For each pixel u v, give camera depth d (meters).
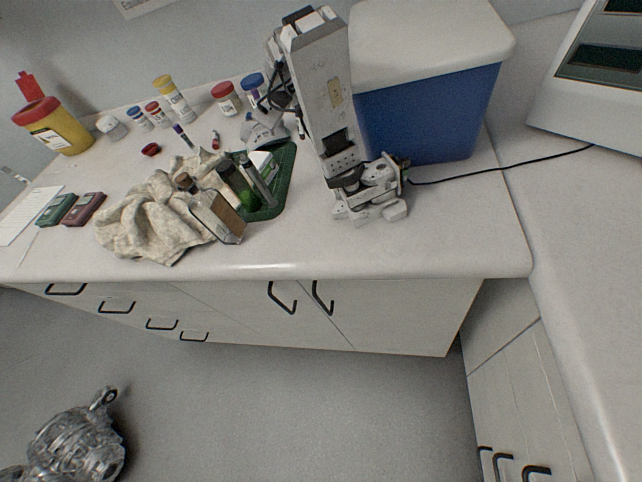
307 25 0.208
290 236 0.428
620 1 0.290
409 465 0.903
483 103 0.335
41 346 1.674
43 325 1.776
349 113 0.294
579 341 0.255
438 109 0.346
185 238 0.457
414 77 0.307
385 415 0.998
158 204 0.476
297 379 1.154
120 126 0.845
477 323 0.728
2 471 1.063
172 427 1.183
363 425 1.000
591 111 0.340
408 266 0.350
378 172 0.350
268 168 0.503
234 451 1.067
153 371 1.364
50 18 0.696
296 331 0.879
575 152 0.370
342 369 1.127
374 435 0.974
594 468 0.223
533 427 0.424
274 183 0.512
